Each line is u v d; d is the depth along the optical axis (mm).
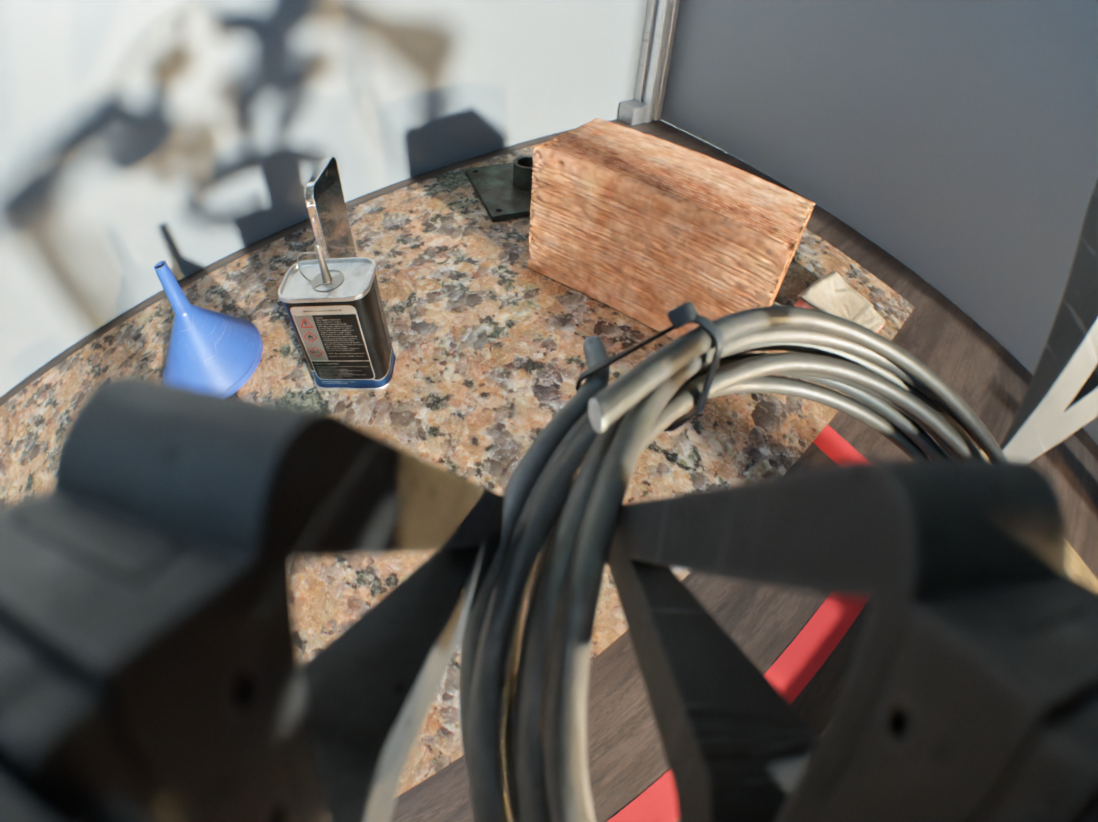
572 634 70
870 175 592
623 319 492
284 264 534
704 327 110
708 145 793
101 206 391
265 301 494
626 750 260
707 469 390
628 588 80
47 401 393
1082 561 301
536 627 76
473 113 654
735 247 372
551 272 517
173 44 339
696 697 52
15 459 343
